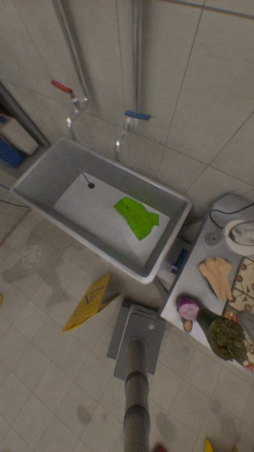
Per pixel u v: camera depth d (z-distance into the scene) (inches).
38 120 28.18
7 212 48.43
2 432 35.68
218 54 7.59
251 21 6.11
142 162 21.71
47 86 17.60
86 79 13.67
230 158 12.91
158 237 31.13
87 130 21.90
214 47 7.43
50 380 39.20
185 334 42.25
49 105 21.24
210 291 16.04
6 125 28.93
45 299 46.16
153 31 8.15
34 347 41.86
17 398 37.96
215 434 34.84
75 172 34.87
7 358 41.02
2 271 49.29
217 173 15.40
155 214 32.41
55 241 52.42
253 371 13.33
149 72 10.25
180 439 34.71
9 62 17.26
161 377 39.00
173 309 15.56
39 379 39.31
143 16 7.80
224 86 8.67
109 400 37.58
